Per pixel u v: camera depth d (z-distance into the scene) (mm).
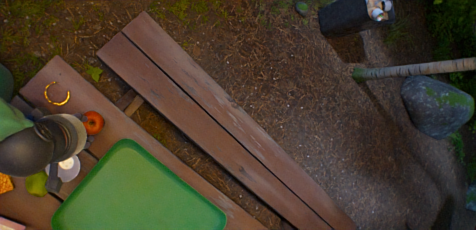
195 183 812
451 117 2681
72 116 440
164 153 768
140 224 723
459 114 2643
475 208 3829
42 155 297
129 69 1017
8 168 273
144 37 1047
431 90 2561
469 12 2945
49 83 620
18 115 283
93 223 661
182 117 1122
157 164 749
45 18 1195
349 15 1848
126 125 716
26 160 280
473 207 3837
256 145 1303
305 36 2064
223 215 836
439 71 1687
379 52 2584
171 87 1101
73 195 634
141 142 736
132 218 713
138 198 724
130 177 715
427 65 1752
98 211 669
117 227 691
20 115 286
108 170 687
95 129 629
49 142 310
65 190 632
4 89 1019
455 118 2711
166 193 765
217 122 1218
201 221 816
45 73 615
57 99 630
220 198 853
